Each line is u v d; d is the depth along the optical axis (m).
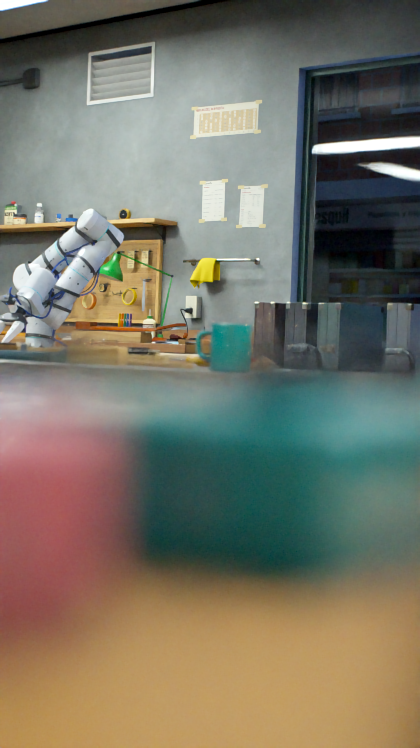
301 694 0.169
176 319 6.342
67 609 0.196
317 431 0.225
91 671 0.177
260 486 0.231
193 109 6.270
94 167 6.711
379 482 0.245
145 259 6.395
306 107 5.906
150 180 6.455
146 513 0.245
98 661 0.183
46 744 0.144
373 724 0.157
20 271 4.911
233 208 6.109
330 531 0.226
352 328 5.305
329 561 0.226
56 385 0.290
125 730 0.151
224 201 6.144
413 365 0.335
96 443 0.195
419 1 5.454
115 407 0.250
